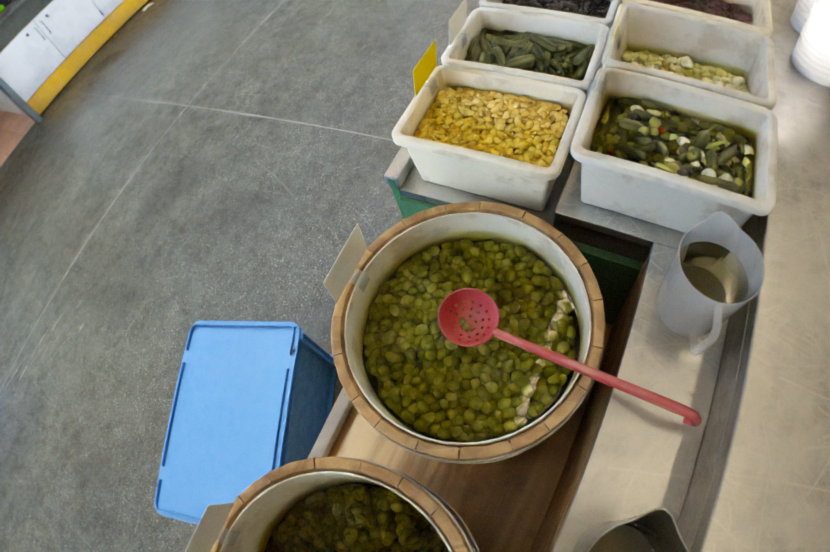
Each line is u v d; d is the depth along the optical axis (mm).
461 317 713
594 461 552
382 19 2431
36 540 1439
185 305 1794
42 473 1574
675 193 589
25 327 1971
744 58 691
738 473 421
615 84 672
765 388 453
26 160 2745
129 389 1671
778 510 393
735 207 530
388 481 582
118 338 1797
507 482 867
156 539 1376
